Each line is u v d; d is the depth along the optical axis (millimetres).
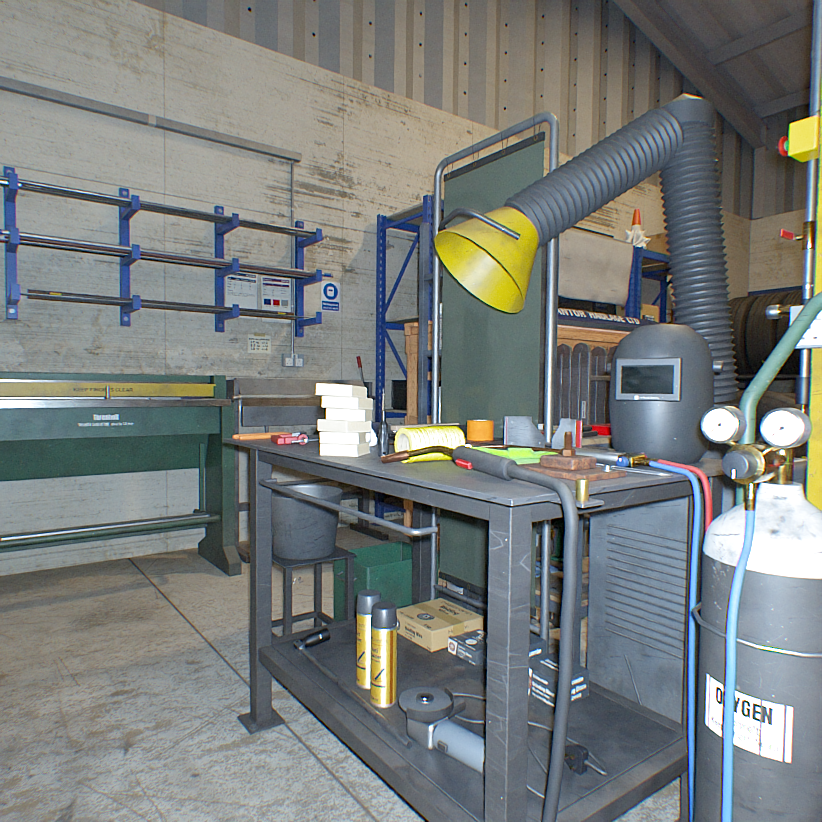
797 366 6617
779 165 7648
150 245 3601
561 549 2493
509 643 964
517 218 1543
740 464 792
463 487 968
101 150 3426
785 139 1321
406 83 4677
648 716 1454
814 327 1223
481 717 1441
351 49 4375
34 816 1436
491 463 1052
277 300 4077
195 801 1493
